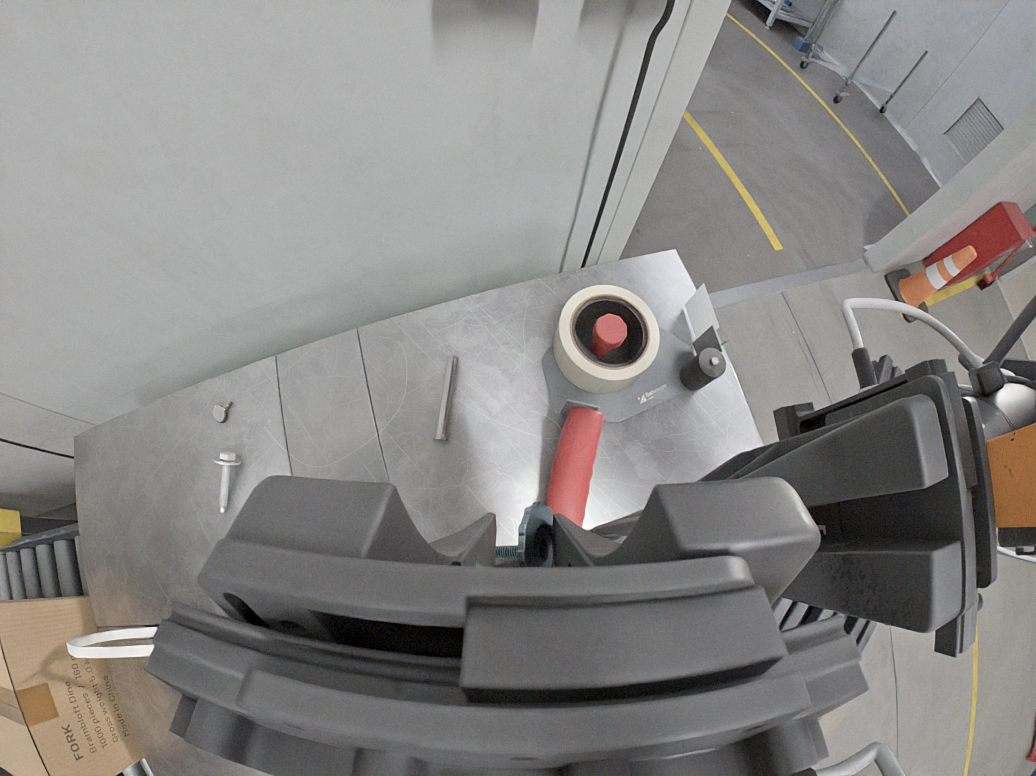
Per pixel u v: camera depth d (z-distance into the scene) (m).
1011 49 0.695
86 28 0.100
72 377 0.422
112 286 0.334
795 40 2.089
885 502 0.082
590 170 0.482
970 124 1.335
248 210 0.353
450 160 0.402
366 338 0.417
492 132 0.381
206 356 0.567
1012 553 0.197
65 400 0.458
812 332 1.312
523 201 0.508
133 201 0.261
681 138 1.567
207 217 0.333
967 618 0.052
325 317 0.610
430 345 0.419
